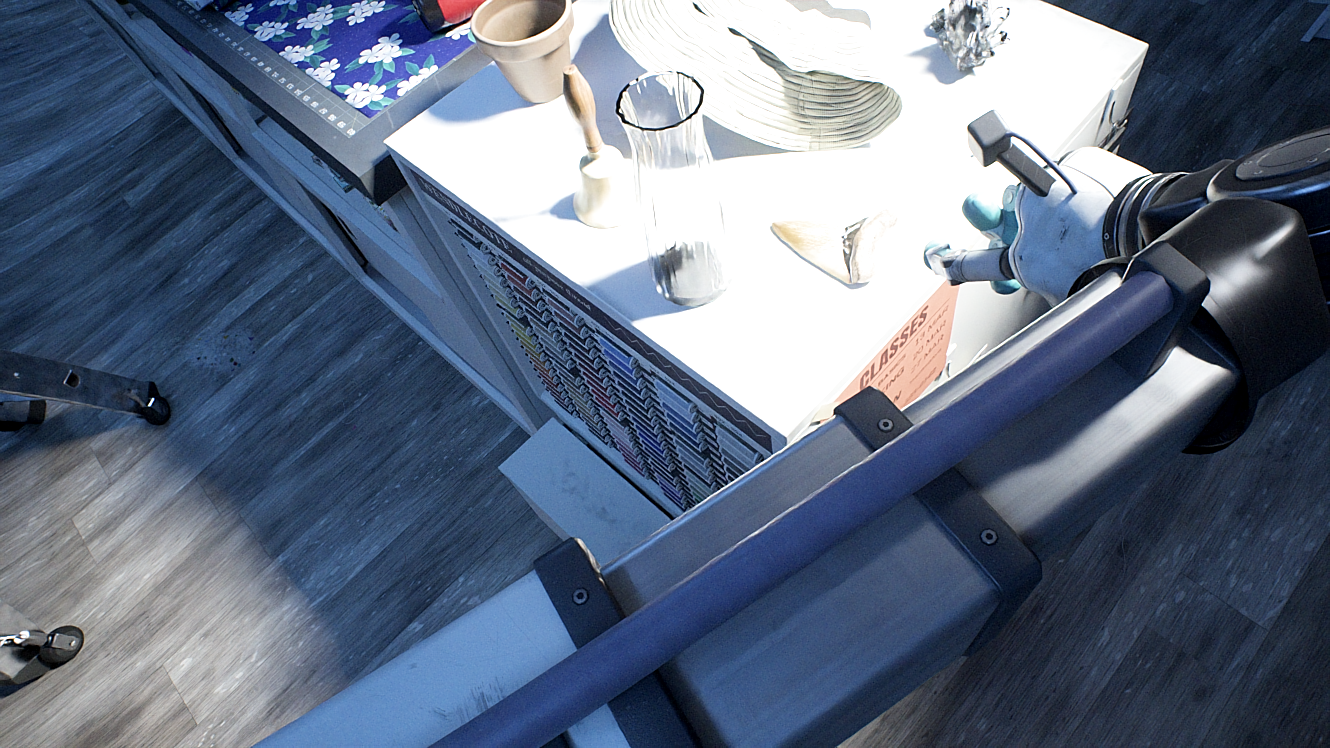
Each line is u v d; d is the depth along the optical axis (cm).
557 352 109.7
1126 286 22.4
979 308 89.9
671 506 127.2
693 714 21.6
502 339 128.3
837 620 22.4
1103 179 40.4
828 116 80.5
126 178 258.1
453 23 106.5
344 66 108.1
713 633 22.7
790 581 23.1
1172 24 221.8
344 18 115.0
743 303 73.3
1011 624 144.7
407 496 177.5
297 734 22.0
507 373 138.8
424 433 185.6
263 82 110.0
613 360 91.0
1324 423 154.4
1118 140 87.8
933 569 22.7
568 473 135.2
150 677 163.3
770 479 24.9
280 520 179.1
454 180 87.8
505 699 19.2
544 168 86.7
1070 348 21.5
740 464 84.0
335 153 98.4
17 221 254.4
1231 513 148.2
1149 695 134.3
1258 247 26.7
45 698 164.5
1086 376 26.0
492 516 171.8
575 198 82.3
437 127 93.1
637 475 130.8
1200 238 27.9
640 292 75.8
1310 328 26.9
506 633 22.7
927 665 23.9
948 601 22.2
